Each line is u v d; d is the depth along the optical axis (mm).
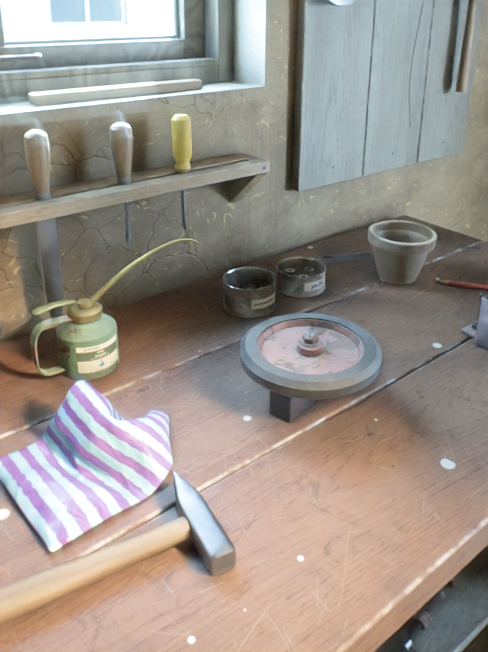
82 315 789
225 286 969
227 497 619
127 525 586
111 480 635
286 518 595
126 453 637
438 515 601
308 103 1139
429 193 1514
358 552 560
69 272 950
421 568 545
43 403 758
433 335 919
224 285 974
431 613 1096
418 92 1336
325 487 633
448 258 1189
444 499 620
